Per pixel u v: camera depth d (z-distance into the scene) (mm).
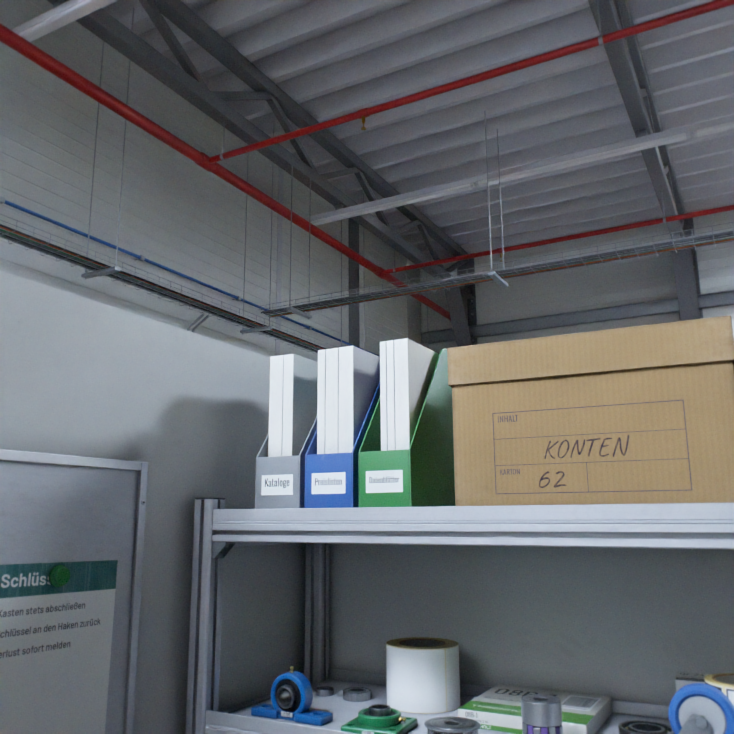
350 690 1339
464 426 1080
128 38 4034
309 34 4790
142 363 1216
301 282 6584
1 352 989
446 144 6241
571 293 8055
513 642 1343
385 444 1207
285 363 1337
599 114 5904
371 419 1251
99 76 4691
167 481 1238
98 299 4494
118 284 4652
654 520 903
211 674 1211
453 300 8285
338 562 1550
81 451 1088
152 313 4891
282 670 1466
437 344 8745
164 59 4279
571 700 1208
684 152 6451
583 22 4784
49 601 998
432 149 6307
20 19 4200
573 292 8046
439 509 1043
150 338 1238
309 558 1535
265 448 1324
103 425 1130
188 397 1306
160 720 1170
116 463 1119
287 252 6431
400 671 1255
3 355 991
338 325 7099
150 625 1172
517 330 8276
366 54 5189
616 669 1251
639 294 7695
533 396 1041
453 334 8657
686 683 1071
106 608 1081
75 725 1014
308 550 1539
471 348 1092
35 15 4297
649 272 7685
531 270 4497
